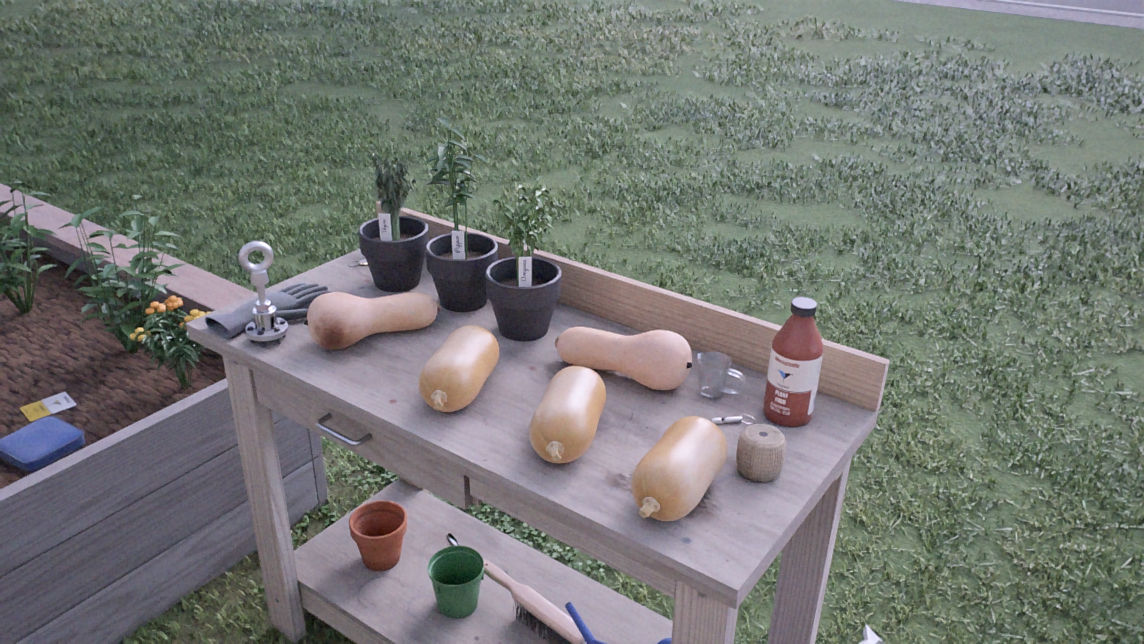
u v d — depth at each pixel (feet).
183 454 7.449
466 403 5.240
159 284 8.967
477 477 4.964
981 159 18.619
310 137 19.180
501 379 5.665
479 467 4.910
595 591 7.257
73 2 32.131
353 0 33.748
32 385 8.051
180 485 7.514
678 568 4.304
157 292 8.365
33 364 8.358
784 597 6.250
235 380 6.451
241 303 6.495
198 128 19.673
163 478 7.357
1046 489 9.356
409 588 7.252
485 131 19.803
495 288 5.884
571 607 6.203
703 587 4.263
